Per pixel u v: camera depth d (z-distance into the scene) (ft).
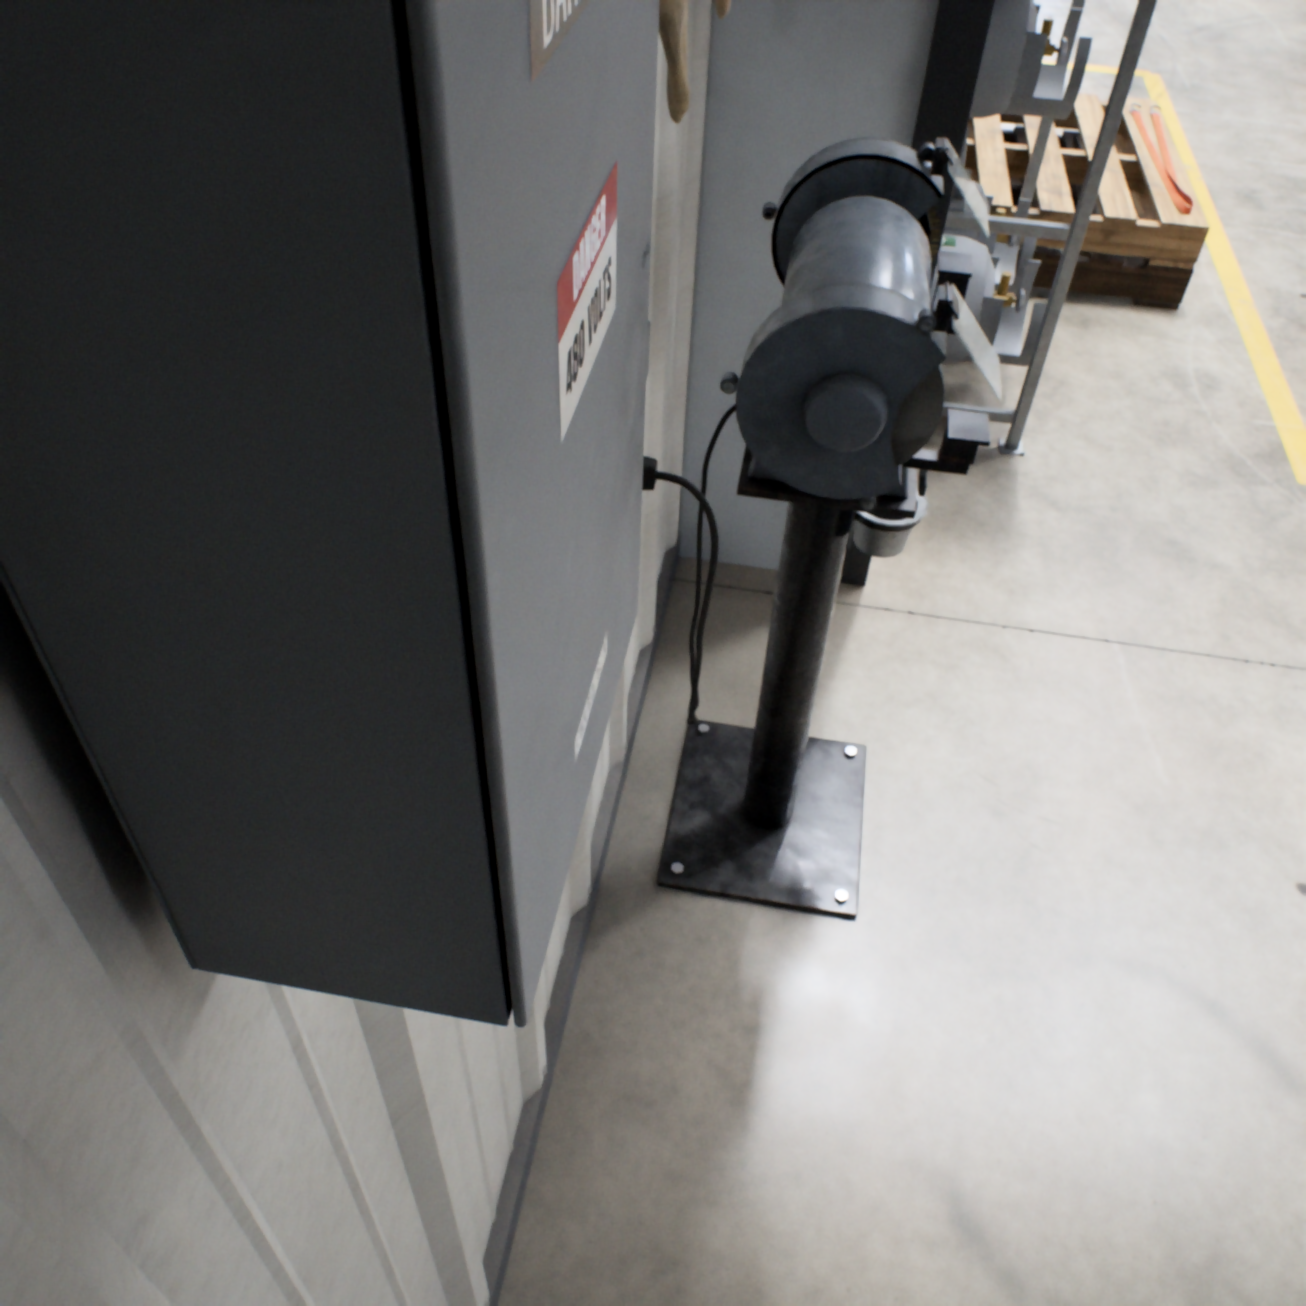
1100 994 6.028
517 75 0.856
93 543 1.033
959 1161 5.390
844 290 3.792
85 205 0.795
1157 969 6.144
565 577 1.356
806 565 5.235
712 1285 4.977
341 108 0.716
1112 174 11.531
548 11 0.911
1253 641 7.986
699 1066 5.676
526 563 1.134
